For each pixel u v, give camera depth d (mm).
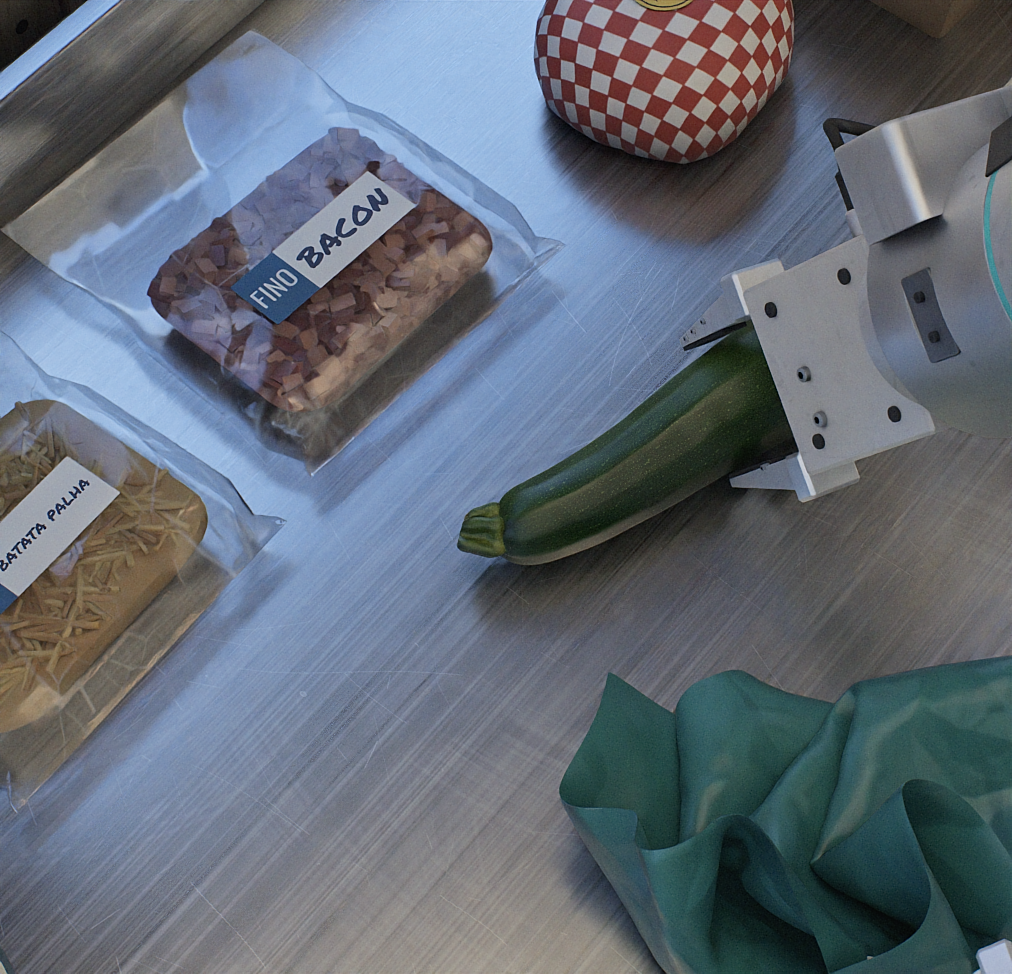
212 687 1012
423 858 965
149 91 1193
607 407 1085
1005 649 1009
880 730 946
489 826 972
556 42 1145
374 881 960
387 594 1034
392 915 952
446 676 1011
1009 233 805
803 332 964
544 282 1127
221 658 1019
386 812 977
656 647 1015
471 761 988
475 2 1230
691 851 859
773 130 1175
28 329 1121
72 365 1109
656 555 1041
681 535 1046
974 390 850
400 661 1016
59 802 984
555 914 949
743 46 1135
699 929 877
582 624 1023
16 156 1135
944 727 949
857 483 1058
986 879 898
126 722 1004
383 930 948
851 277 931
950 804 893
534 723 997
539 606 1028
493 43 1213
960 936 866
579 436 1077
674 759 975
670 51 1126
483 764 987
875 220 860
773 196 1151
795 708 978
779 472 1014
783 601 1026
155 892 960
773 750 964
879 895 896
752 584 1031
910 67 1195
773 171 1160
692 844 858
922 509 1049
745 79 1136
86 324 1122
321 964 941
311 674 1014
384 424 1084
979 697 951
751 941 912
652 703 987
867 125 946
